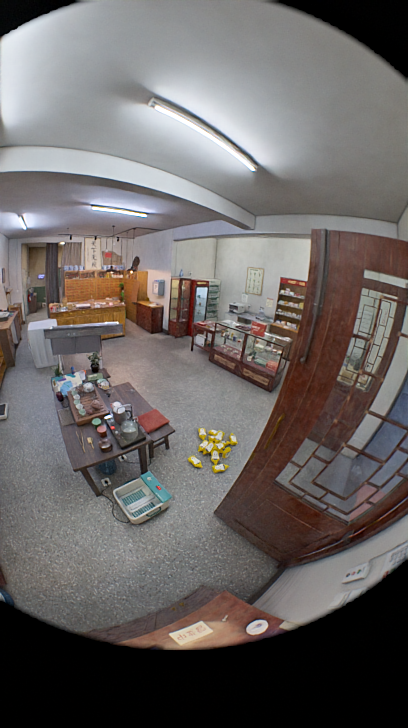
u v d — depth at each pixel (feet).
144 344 16.368
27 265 21.798
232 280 19.562
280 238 14.489
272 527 2.012
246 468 2.735
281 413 2.225
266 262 16.091
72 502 3.338
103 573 1.278
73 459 3.271
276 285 15.656
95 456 3.534
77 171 3.994
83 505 3.363
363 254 1.234
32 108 1.376
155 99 2.040
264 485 2.360
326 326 1.707
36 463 4.259
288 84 1.040
